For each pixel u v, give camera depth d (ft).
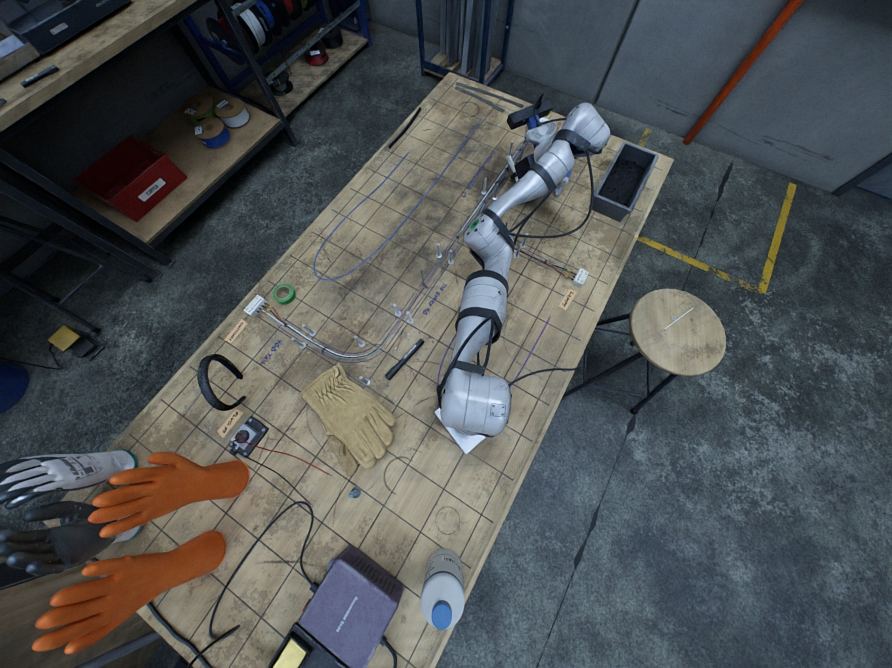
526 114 2.780
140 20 4.481
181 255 6.573
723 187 7.094
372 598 1.949
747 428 5.315
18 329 6.025
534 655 4.316
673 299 3.782
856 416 5.369
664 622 4.430
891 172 6.539
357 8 8.766
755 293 6.180
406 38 9.041
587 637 4.379
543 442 5.260
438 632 2.147
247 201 7.050
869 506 4.905
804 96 6.058
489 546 2.316
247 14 6.600
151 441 2.585
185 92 7.198
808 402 5.455
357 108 8.058
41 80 4.048
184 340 5.925
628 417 5.389
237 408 2.671
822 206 6.894
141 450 2.561
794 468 5.098
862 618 4.430
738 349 5.791
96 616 1.584
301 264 3.154
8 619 2.011
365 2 8.888
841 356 5.732
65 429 5.385
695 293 6.189
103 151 6.510
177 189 6.345
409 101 8.135
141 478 1.720
